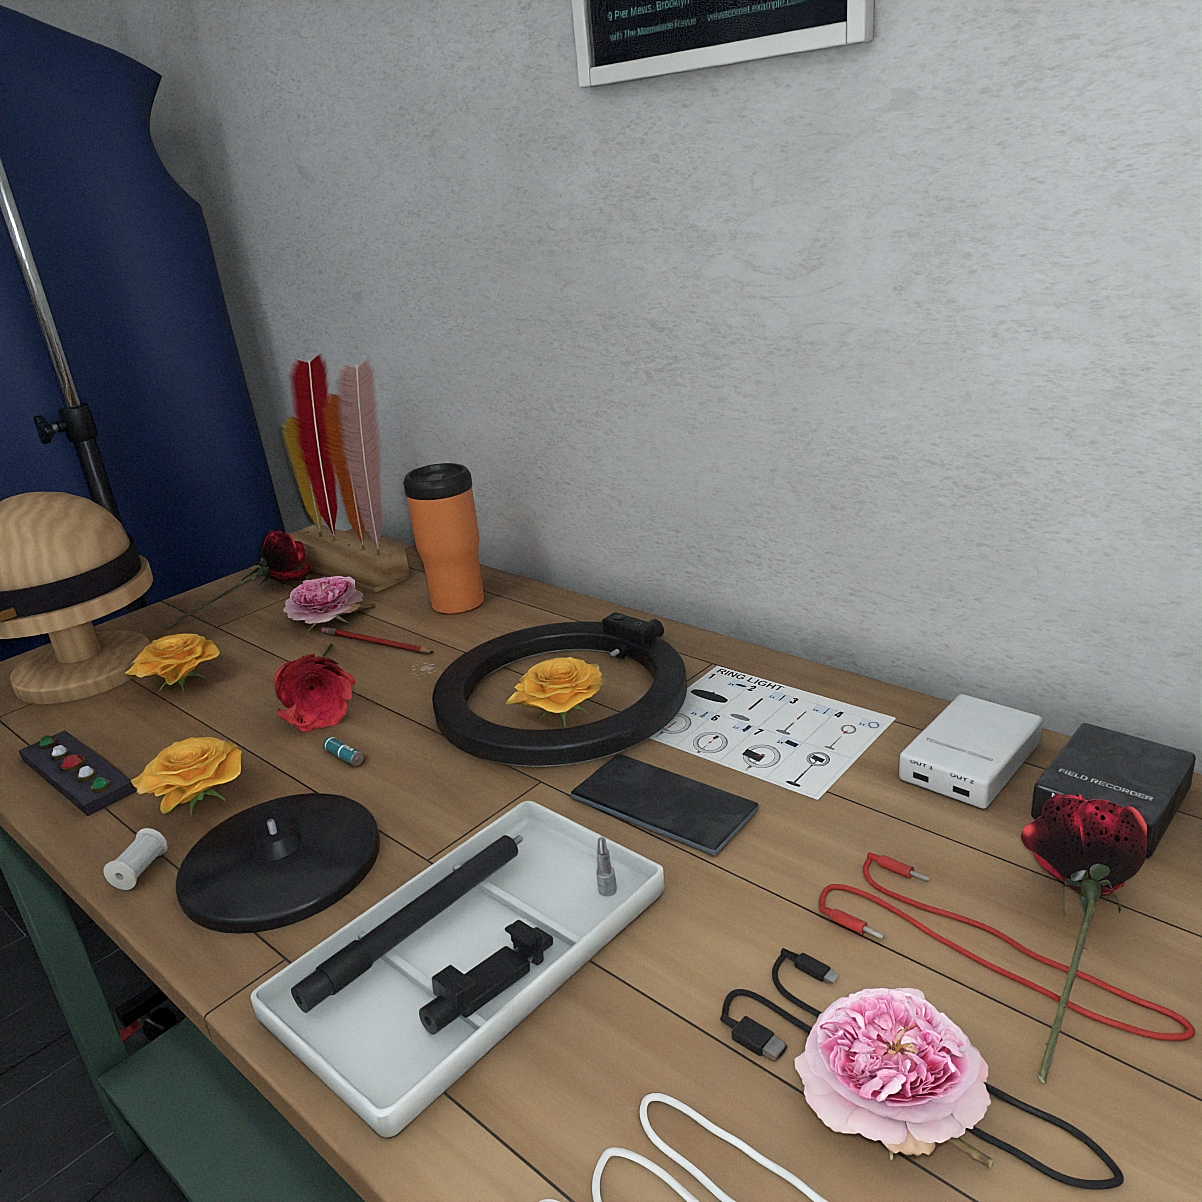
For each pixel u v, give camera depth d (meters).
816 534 0.997
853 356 0.898
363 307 1.372
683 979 0.652
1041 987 0.616
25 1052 1.627
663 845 0.778
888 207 0.827
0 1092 1.560
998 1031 0.594
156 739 1.005
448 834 0.817
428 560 1.193
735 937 0.682
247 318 1.593
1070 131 0.718
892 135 0.803
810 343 0.922
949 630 0.935
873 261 0.852
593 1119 0.564
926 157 0.792
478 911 0.723
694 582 1.137
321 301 1.435
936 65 0.762
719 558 1.097
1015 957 0.644
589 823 0.812
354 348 1.423
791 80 0.843
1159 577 0.790
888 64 0.785
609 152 0.996
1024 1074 0.566
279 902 0.739
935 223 0.806
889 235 0.835
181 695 1.089
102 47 1.305
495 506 1.337
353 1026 0.637
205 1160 1.225
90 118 1.294
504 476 1.300
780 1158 0.533
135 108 1.329
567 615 1.186
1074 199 0.732
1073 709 0.881
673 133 0.939
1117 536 0.800
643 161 0.973
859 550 0.970
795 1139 0.542
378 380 1.412
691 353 1.019
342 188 1.306
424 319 1.292
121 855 0.791
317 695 1.002
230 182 1.480
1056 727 0.898
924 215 0.809
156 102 1.536
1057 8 0.697
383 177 1.243
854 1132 0.521
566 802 0.842
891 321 0.861
